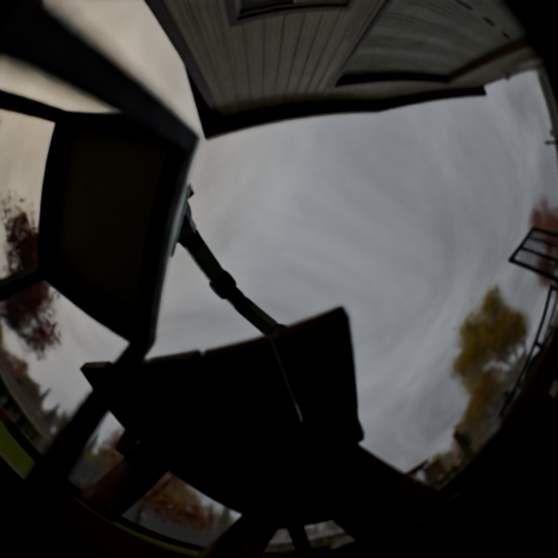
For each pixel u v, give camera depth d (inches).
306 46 76.23
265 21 53.92
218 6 41.42
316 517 22.27
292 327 13.45
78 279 14.54
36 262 262.36
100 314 13.66
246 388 13.66
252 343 13.52
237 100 118.89
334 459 10.57
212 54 66.99
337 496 7.33
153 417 15.09
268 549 315.15
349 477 8.49
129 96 4.87
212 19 46.85
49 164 11.31
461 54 67.19
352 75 126.73
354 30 63.28
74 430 4.81
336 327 12.55
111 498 6.97
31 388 567.97
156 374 13.74
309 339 12.73
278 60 85.32
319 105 161.30
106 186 13.00
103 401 7.50
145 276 12.84
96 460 761.17
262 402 13.95
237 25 53.57
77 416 5.61
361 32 64.47
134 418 15.45
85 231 13.68
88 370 14.43
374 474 7.74
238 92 108.87
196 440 14.55
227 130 140.53
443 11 33.24
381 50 89.33
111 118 10.83
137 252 13.89
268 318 32.43
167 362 13.65
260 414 14.28
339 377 13.41
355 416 12.56
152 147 12.50
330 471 9.65
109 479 9.29
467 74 87.16
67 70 2.23
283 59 85.27
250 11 47.97
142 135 11.14
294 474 17.15
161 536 8.91
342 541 34.75
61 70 2.06
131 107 5.23
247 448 12.97
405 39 71.87
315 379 13.42
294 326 13.48
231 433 14.99
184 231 29.41
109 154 12.54
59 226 13.65
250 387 13.63
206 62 71.04
